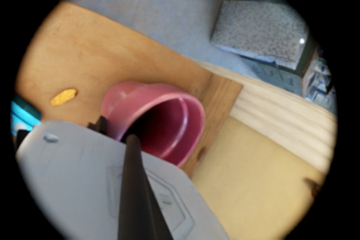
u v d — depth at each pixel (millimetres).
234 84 322
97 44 183
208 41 1468
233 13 1254
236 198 346
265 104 301
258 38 1122
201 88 368
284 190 274
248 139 339
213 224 64
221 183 379
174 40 1224
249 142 336
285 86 2056
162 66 264
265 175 305
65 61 168
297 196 253
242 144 348
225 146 379
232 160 363
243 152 345
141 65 238
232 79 357
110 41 191
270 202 290
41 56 148
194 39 1347
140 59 232
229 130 374
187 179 98
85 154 53
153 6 971
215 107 353
